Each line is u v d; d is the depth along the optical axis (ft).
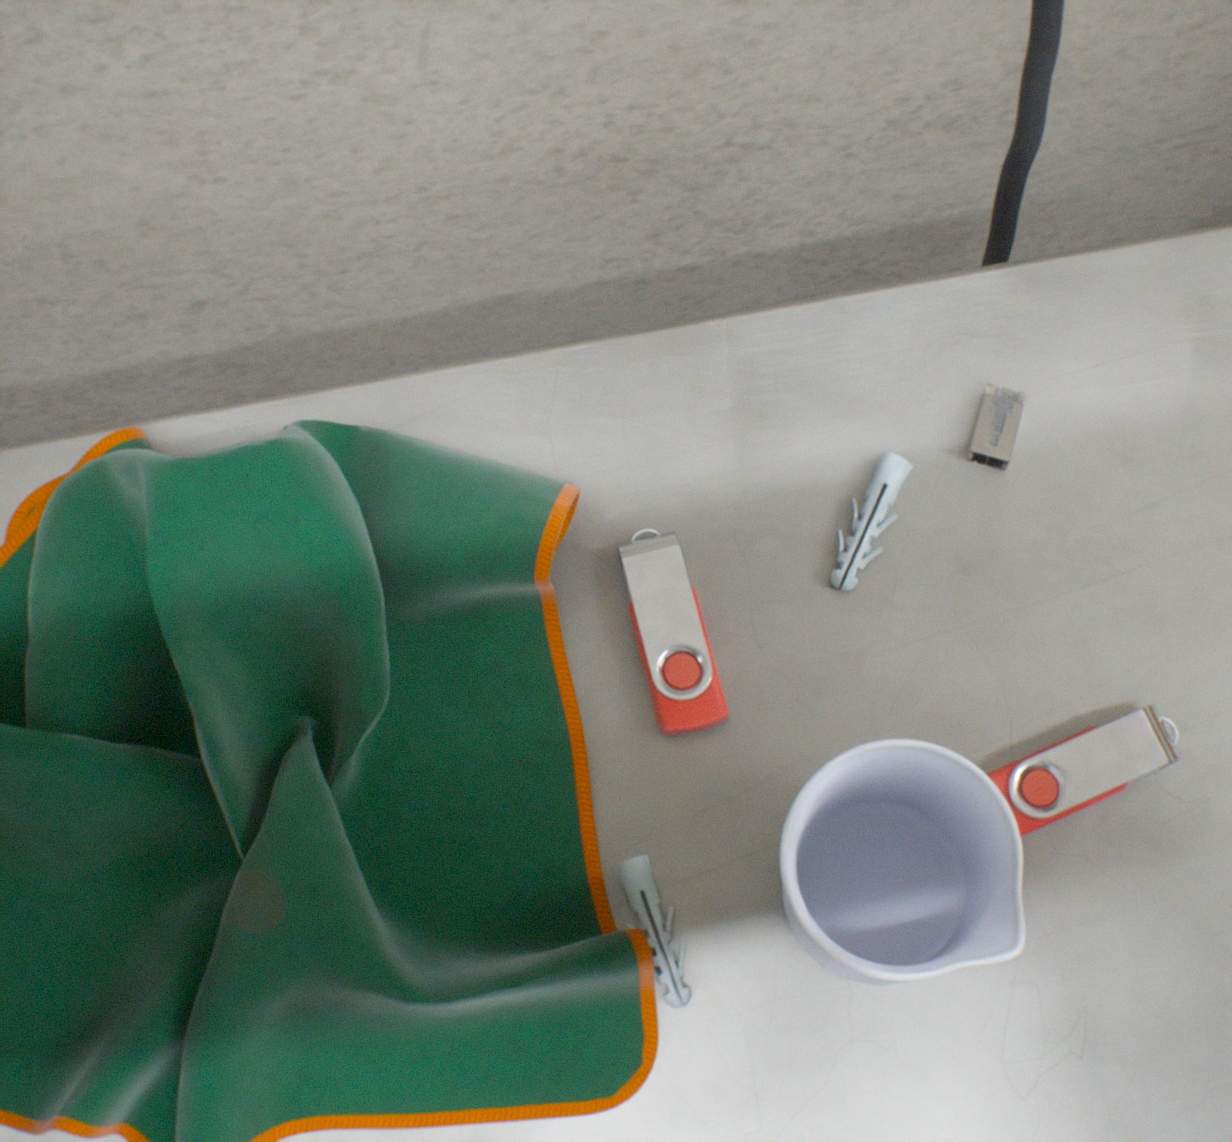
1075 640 2.088
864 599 2.103
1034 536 2.115
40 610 2.051
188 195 2.335
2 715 2.088
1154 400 2.146
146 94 2.114
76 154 2.202
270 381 2.889
